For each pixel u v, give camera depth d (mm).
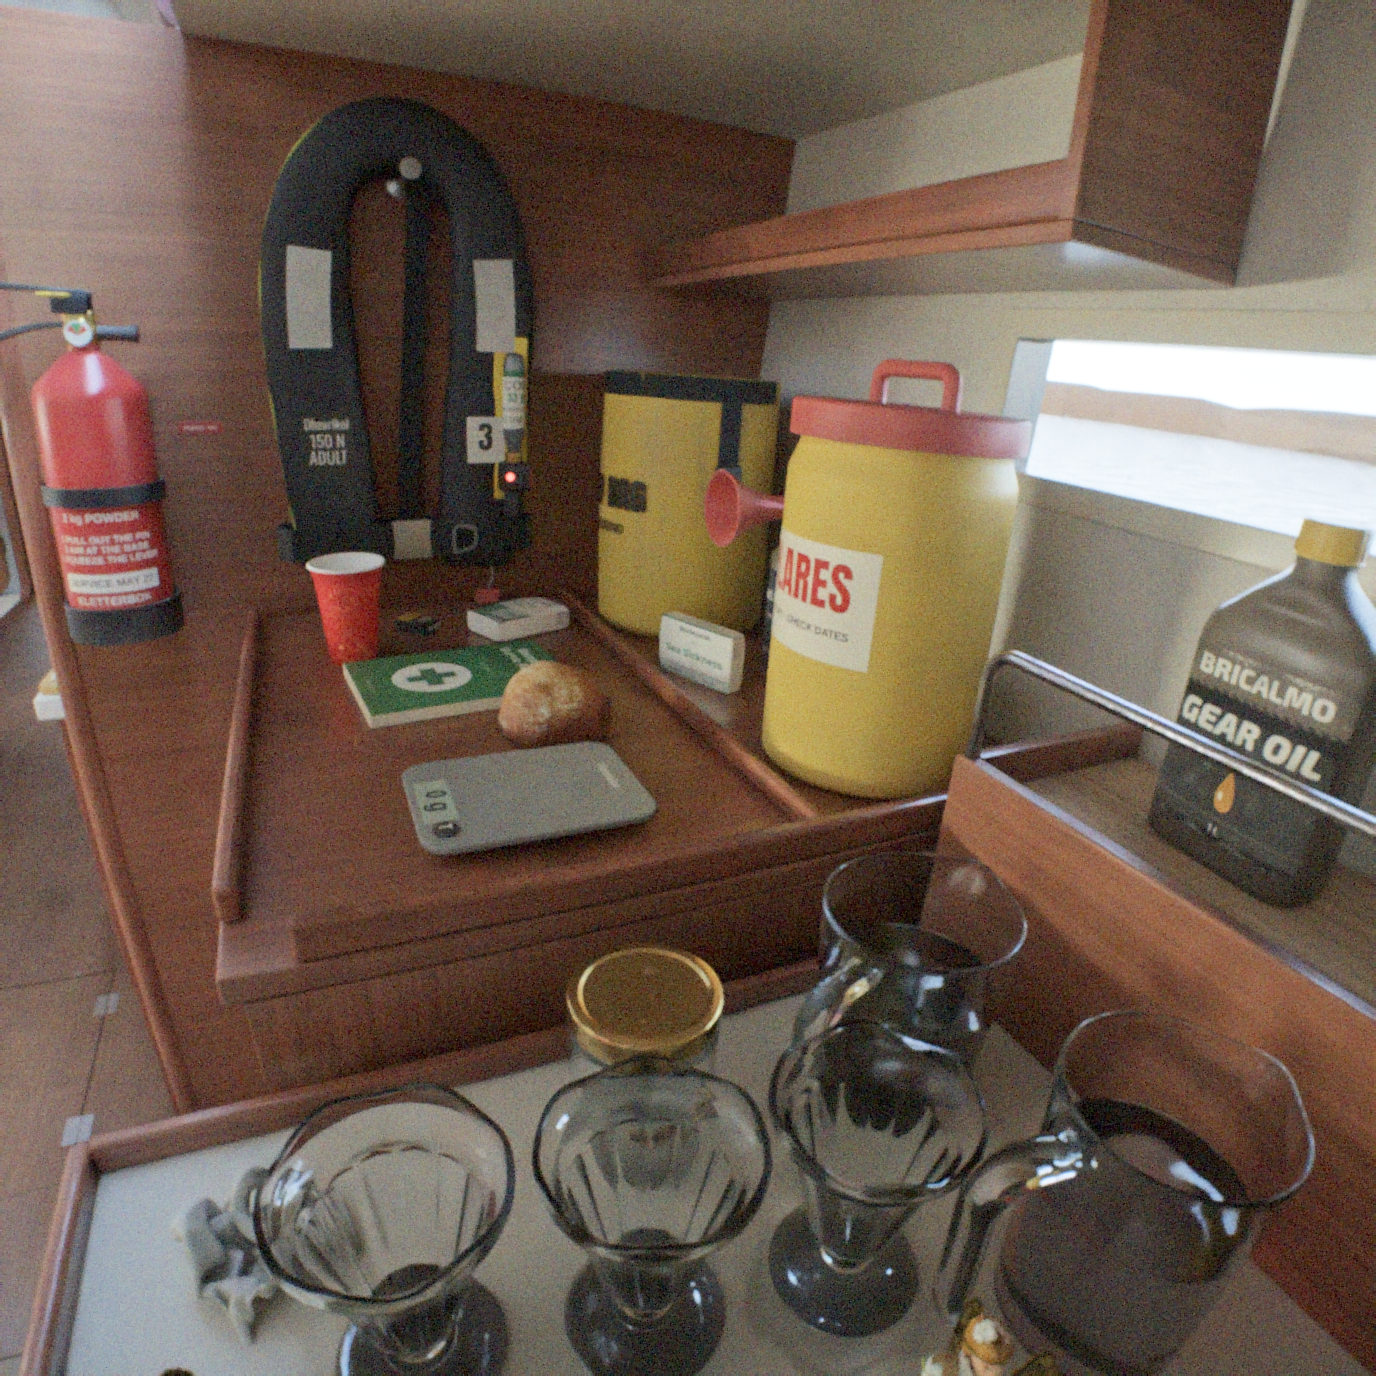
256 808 584
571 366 1059
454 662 856
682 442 910
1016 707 796
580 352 1057
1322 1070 355
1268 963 377
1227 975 397
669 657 907
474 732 734
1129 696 679
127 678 954
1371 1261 337
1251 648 462
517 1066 490
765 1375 338
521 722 697
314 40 767
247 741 634
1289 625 443
